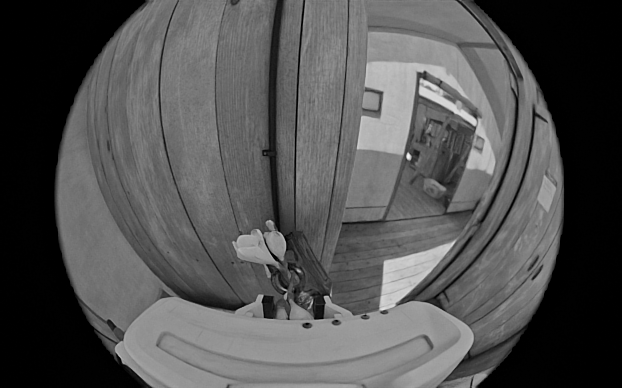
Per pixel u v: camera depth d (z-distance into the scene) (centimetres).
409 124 140.6
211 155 18.0
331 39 11.7
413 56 95.5
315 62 13.4
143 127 13.2
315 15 9.6
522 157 23.0
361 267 151.3
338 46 12.3
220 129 16.5
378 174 172.2
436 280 81.1
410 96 122.8
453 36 50.8
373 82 116.2
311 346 5.5
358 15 9.4
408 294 96.6
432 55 90.0
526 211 26.7
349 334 6.3
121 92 7.7
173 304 6.1
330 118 17.3
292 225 25.9
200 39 9.0
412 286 125.0
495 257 50.5
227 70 12.6
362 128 141.9
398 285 128.7
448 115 186.8
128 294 19.6
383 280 135.9
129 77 7.1
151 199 20.0
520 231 30.6
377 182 178.1
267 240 14.5
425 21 45.6
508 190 33.1
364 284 133.6
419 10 31.2
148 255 29.4
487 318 33.4
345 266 152.7
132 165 15.6
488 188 41.9
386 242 181.6
